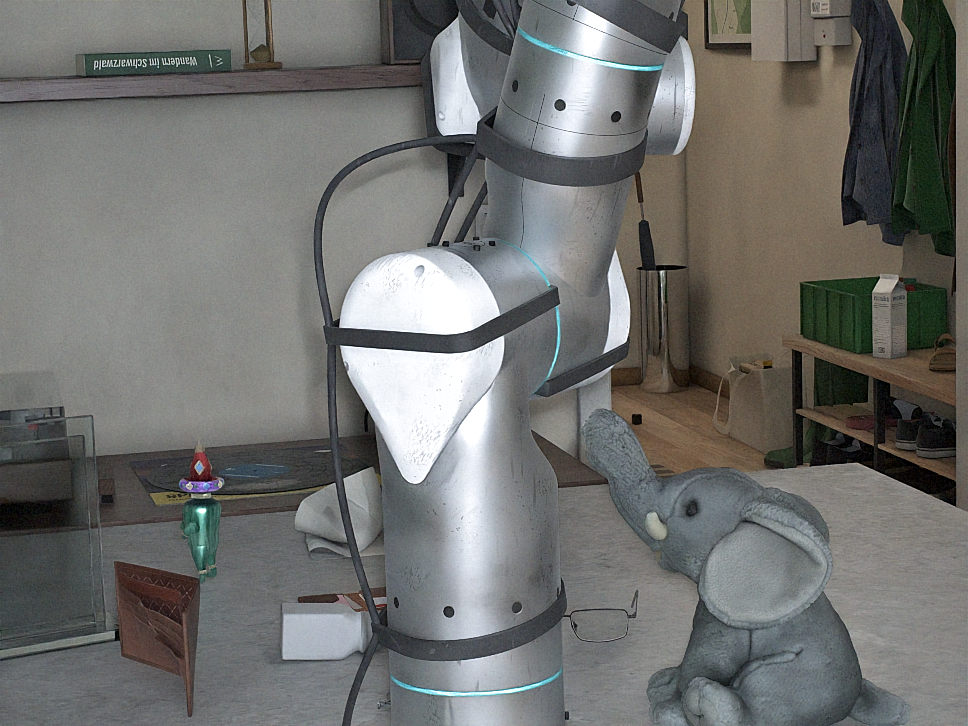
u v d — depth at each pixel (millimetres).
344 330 1462
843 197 6496
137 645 2054
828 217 7123
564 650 2049
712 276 8277
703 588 1742
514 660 1476
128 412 3203
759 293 7796
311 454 3114
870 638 2055
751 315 7891
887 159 6432
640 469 1793
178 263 3190
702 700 1739
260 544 2526
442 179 3268
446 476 1451
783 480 2783
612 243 1507
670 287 8287
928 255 6400
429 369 1426
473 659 1469
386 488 1491
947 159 6056
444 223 1518
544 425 3362
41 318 3154
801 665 1749
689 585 2273
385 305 1442
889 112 6366
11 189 3117
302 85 2946
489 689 1473
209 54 2930
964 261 5028
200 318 3209
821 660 1754
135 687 1978
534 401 3353
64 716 1899
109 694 1959
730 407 7143
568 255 1491
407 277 1427
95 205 3149
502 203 1493
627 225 8481
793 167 7393
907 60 6105
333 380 1481
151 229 3174
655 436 7471
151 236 3175
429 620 1473
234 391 3237
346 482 2506
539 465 1476
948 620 2107
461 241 1611
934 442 5752
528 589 1475
